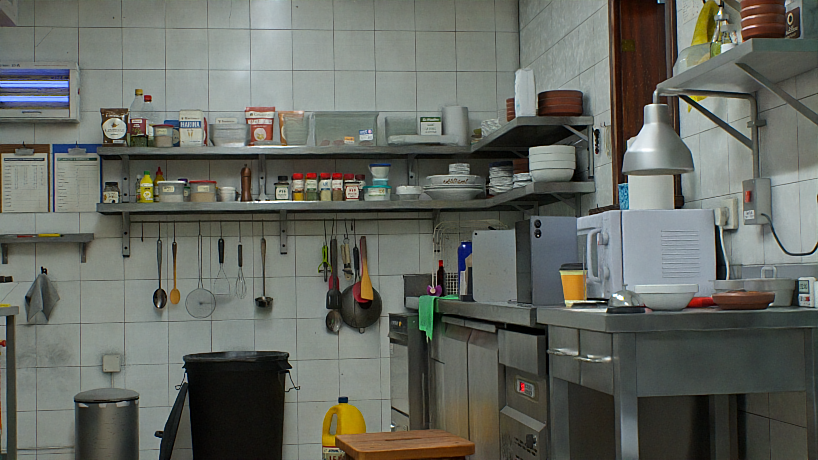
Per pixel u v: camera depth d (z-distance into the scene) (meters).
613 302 2.429
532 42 5.382
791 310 2.445
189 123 5.200
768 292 2.567
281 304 5.434
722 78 2.792
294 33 5.498
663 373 2.446
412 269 5.527
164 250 5.371
